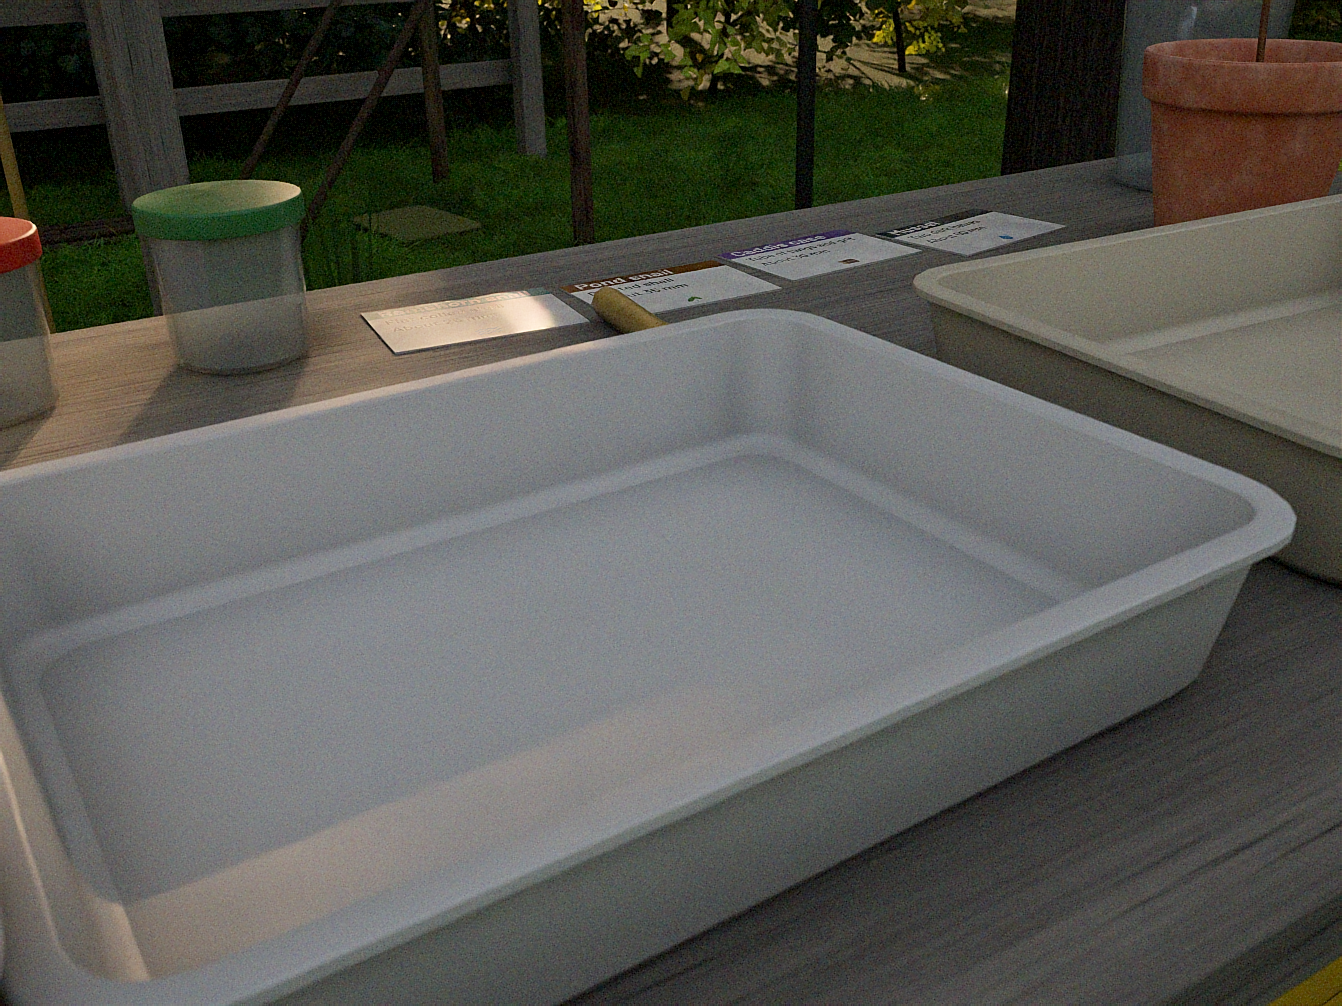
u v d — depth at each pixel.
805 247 0.807
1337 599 0.404
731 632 0.386
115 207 4.384
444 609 0.402
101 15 1.600
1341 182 0.950
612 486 0.480
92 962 0.244
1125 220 0.858
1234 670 0.369
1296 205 0.650
